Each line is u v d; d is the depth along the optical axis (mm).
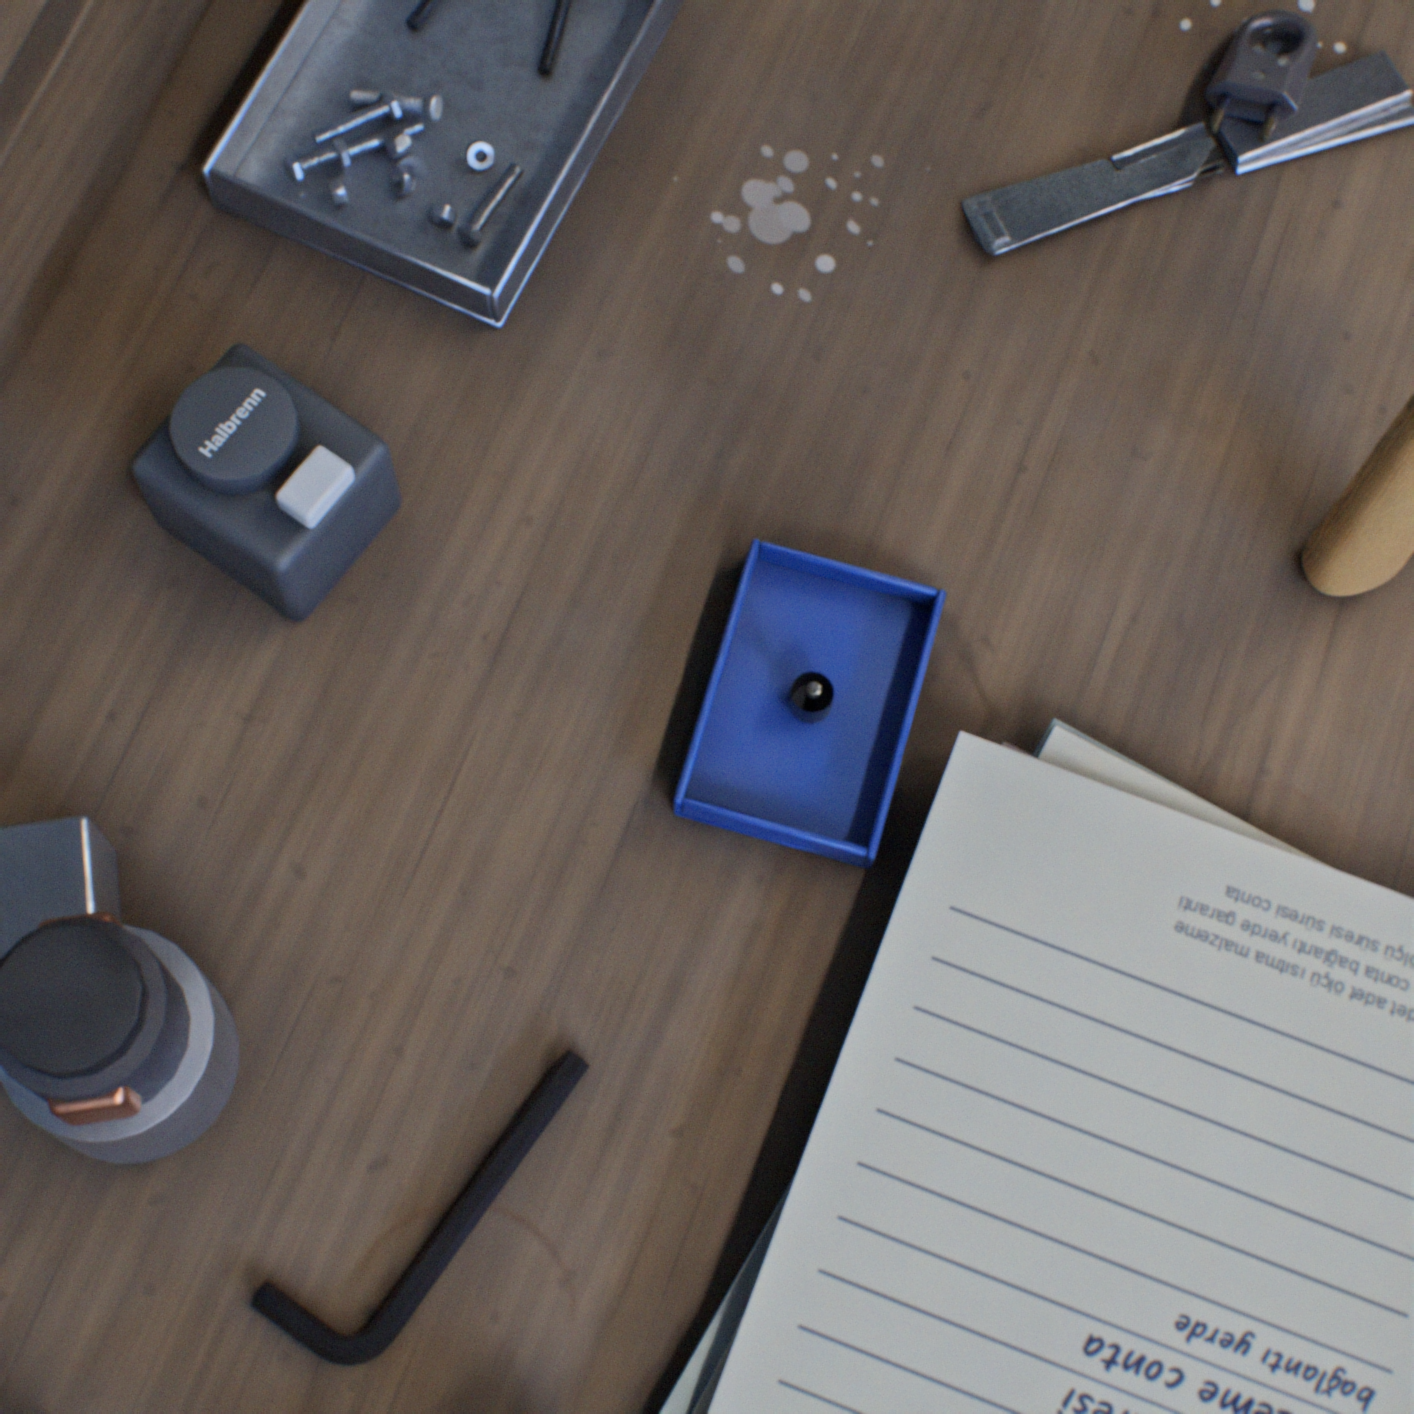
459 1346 714
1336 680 793
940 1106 720
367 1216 726
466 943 755
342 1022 745
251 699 780
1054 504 811
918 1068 723
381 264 822
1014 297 838
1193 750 783
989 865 746
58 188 799
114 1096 660
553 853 765
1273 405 826
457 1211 718
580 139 825
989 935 738
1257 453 820
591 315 831
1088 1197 712
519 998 749
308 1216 725
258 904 757
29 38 768
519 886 761
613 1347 715
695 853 767
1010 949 737
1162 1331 699
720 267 838
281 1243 722
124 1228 722
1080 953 737
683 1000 751
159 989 664
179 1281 718
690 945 757
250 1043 742
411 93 854
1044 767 757
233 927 754
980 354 830
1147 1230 709
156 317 826
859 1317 698
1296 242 848
